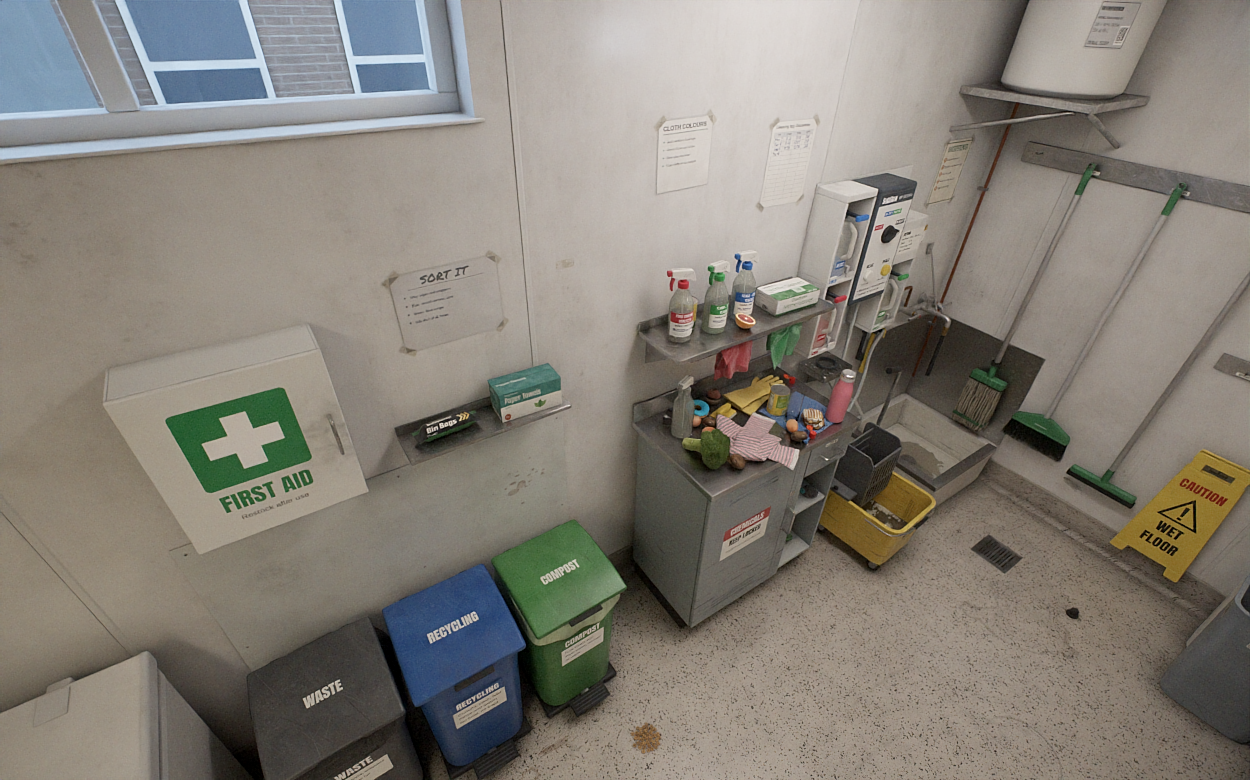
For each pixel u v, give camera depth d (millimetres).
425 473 1774
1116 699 2308
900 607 2620
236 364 1202
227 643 1680
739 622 2531
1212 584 2575
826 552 2861
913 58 2091
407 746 1772
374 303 1422
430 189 1361
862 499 2663
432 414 1684
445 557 2009
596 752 2086
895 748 2131
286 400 1270
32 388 1124
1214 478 2411
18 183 975
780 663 2384
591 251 1713
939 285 3129
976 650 2461
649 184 1711
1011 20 2308
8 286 1032
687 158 1737
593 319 1851
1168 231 2326
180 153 1074
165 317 1190
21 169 968
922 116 2293
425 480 1787
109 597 1416
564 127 1472
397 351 1521
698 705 2234
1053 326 2780
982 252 2944
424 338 1544
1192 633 2562
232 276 1221
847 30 1846
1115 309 2554
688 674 2333
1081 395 2773
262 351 1246
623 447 2272
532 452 1992
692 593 2269
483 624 1792
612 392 2076
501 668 1788
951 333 3211
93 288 1101
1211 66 2087
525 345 1749
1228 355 2284
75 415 1187
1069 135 2495
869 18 1874
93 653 1465
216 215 1152
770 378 2463
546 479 2104
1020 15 2325
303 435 1333
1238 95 2055
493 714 1918
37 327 1083
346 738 1531
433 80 1343
